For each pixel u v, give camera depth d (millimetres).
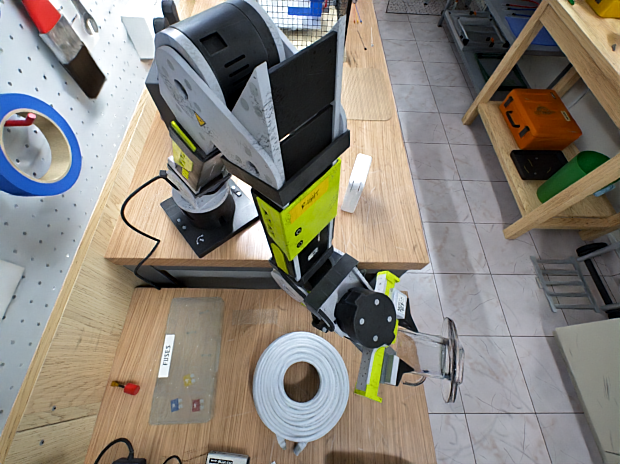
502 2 1844
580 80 1647
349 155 623
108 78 494
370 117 679
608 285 1428
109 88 498
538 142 1541
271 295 590
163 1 593
